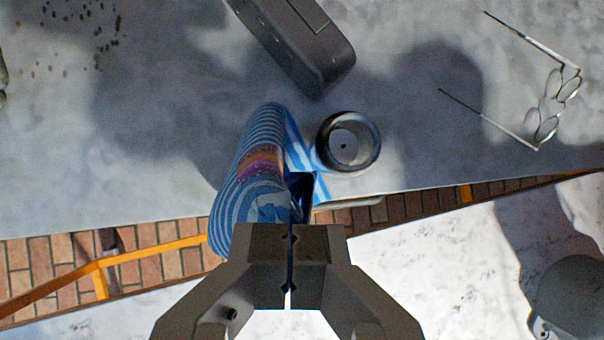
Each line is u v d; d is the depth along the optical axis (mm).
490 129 419
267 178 135
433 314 513
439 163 411
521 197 532
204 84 379
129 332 462
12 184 355
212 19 380
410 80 407
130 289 1184
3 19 355
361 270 82
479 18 418
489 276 525
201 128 378
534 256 534
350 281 78
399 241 508
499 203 528
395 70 405
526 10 426
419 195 1310
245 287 82
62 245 1159
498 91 421
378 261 504
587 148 435
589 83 436
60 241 1158
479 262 523
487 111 419
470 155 416
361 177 399
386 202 1296
